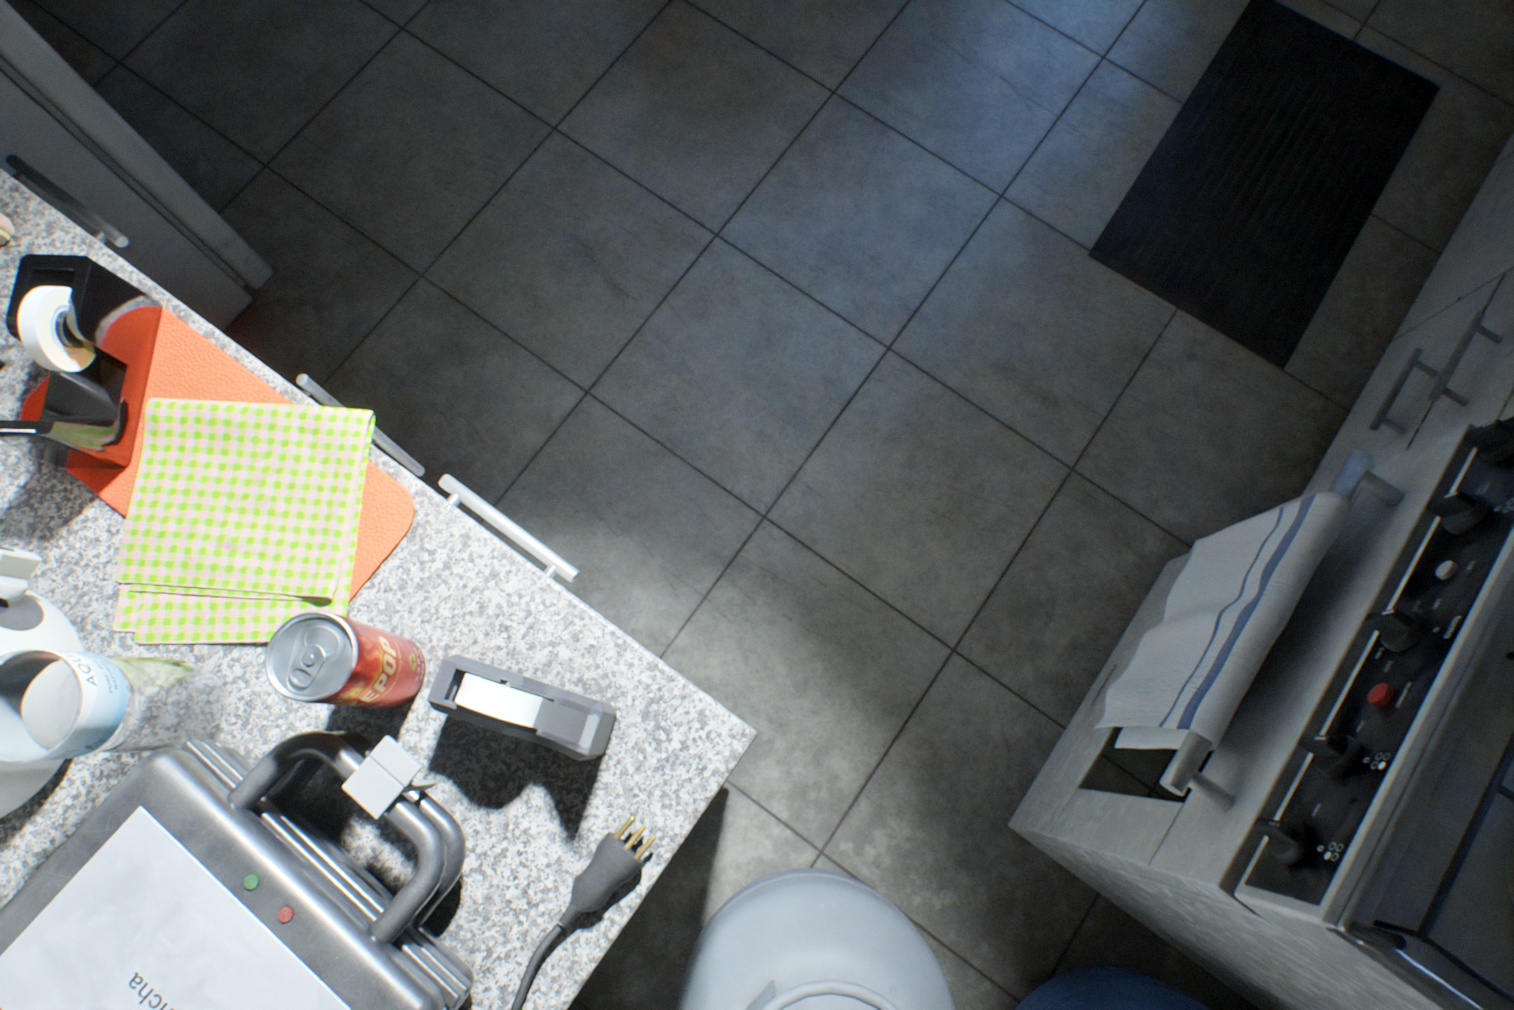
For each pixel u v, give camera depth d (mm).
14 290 610
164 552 637
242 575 634
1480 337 1223
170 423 656
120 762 608
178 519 643
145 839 507
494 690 557
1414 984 595
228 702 619
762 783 1436
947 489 1563
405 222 1676
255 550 638
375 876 593
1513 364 1098
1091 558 1536
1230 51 1792
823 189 1707
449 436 1573
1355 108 1763
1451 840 616
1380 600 804
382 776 529
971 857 1413
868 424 1590
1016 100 1763
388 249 1661
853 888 1143
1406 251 1693
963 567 1529
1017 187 1714
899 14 1809
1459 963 557
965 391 1609
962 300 1653
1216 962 1160
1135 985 1157
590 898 575
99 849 506
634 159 1717
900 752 1451
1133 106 1764
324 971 492
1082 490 1566
